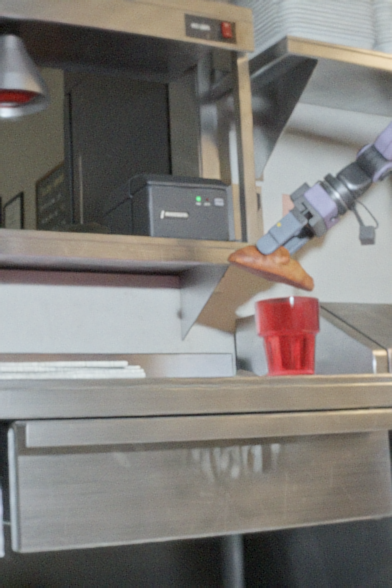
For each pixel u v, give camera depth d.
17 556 1.765
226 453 1.120
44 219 5.059
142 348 1.944
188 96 2.118
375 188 2.280
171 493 1.081
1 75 1.755
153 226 1.769
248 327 1.975
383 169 1.546
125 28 1.755
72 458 1.034
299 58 1.944
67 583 1.801
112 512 1.046
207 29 1.835
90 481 1.040
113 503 1.048
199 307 1.923
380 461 1.219
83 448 1.042
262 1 1.958
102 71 2.105
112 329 1.920
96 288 1.917
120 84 2.489
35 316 1.851
